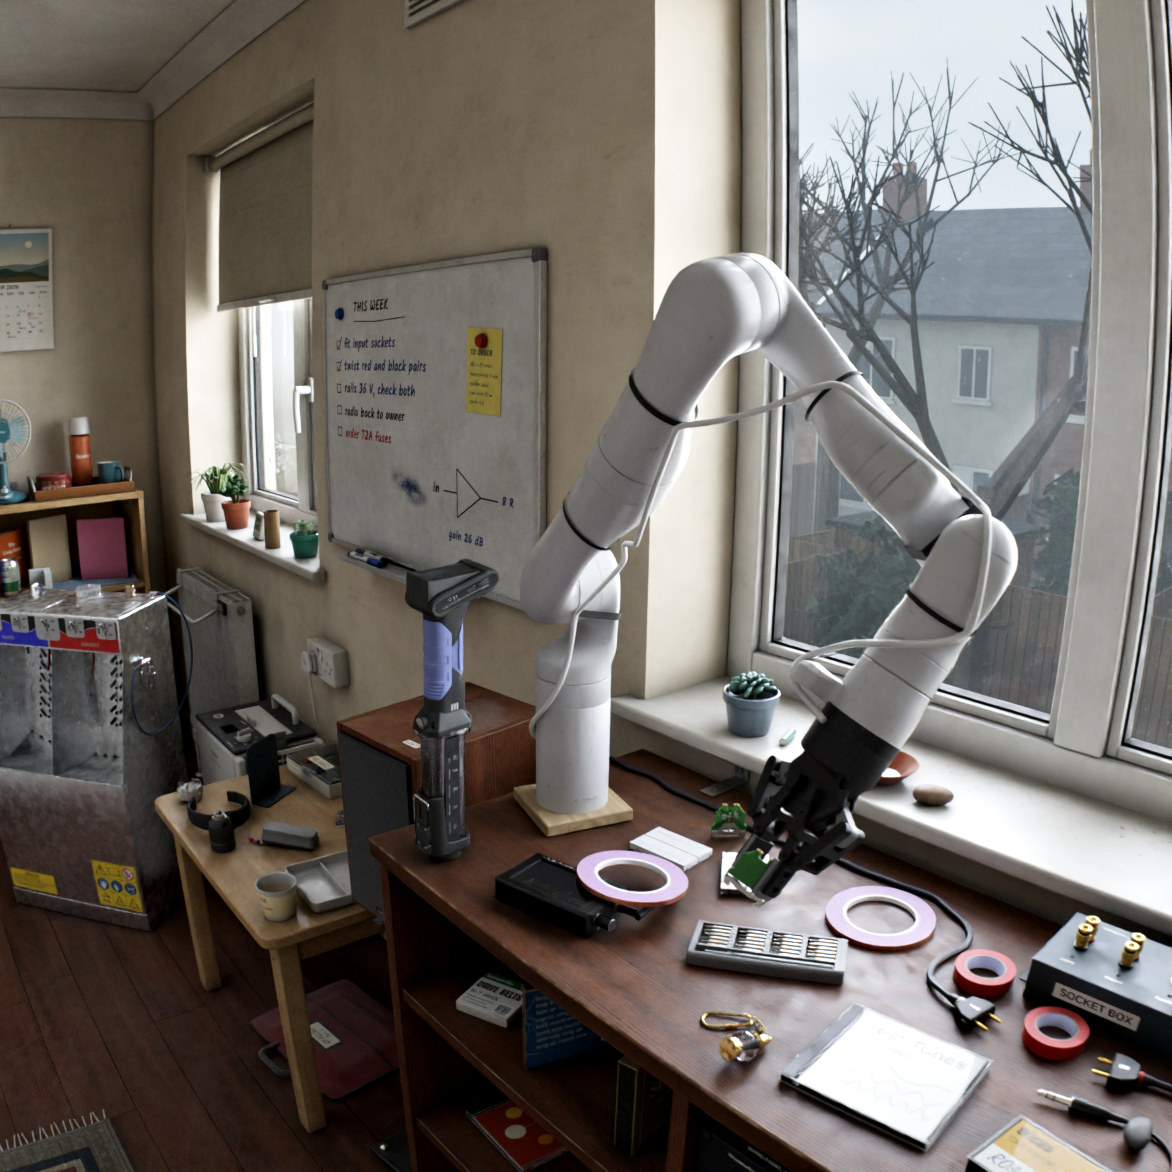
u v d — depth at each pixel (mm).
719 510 1483
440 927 1205
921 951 901
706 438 1436
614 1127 941
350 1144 1623
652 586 1420
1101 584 1053
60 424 3085
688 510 1439
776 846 1129
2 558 2909
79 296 3036
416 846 1127
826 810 770
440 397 1757
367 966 2206
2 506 2767
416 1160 1256
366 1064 1825
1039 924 928
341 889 1634
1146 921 838
